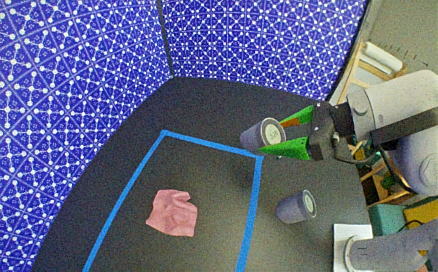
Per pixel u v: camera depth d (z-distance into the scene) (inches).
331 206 12.21
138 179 16.00
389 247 3.62
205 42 27.78
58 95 10.46
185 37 27.81
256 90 30.51
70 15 7.71
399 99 2.46
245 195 14.58
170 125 22.89
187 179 16.15
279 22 19.62
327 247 9.16
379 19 28.82
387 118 3.10
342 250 8.16
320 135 5.70
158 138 20.89
